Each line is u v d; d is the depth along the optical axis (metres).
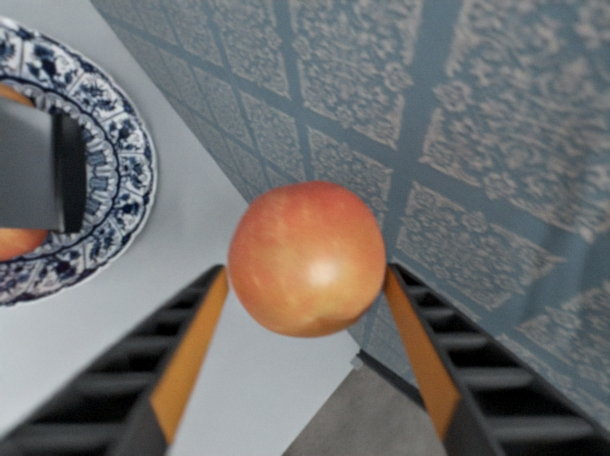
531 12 0.074
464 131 0.109
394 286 0.123
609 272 0.102
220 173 0.485
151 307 0.435
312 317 0.115
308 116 0.182
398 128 0.132
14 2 0.377
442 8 0.088
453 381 0.076
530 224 0.113
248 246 0.116
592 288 0.111
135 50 0.398
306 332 0.127
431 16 0.092
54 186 0.350
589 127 0.080
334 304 0.111
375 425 1.653
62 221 0.349
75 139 0.372
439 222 0.154
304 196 0.120
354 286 0.111
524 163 0.100
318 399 0.553
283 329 0.122
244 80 0.215
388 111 0.130
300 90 0.170
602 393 0.145
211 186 0.478
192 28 0.224
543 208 0.105
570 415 0.069
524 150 0.097
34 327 0.377
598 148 0.082
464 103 0.102
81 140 0.381
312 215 0.112
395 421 1.717
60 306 0.389
